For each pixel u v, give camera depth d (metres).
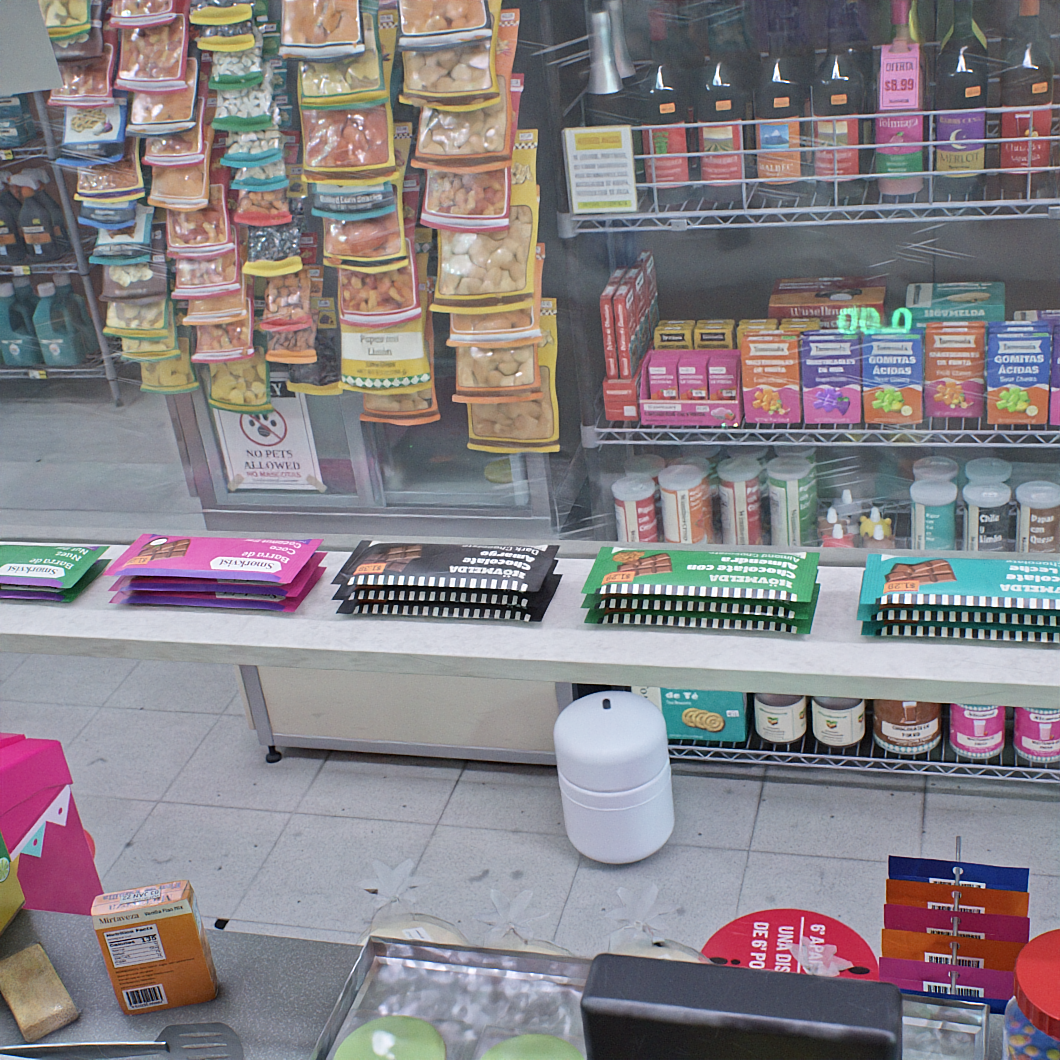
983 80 2.267
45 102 5.056
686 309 3.230
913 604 0.956
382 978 1.290
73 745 3.382
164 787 3.206
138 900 1.251
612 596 1.009
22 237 4.981
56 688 3.599
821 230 3.073
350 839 2.984
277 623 1.073
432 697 3.041
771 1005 0.667
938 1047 1.157
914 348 2.472
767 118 2.364
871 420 2.552
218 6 2.355
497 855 2.891
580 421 2.969
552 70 2.394
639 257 2.753
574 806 2.756
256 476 2.892
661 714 2.756
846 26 2.469
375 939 1.302
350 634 1.048
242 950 1.349
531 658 0.996
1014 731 2.812
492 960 1.276
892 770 2.857
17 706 3.550
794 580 0.981
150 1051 1.227
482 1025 1.231
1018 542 2.607
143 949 1.263
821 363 2.525
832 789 2.944
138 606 1.118
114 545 1.208
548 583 1.042
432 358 2.617
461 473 2.914
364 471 2.791
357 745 3.150
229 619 1.086
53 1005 1.291
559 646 1.004
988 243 2.999
